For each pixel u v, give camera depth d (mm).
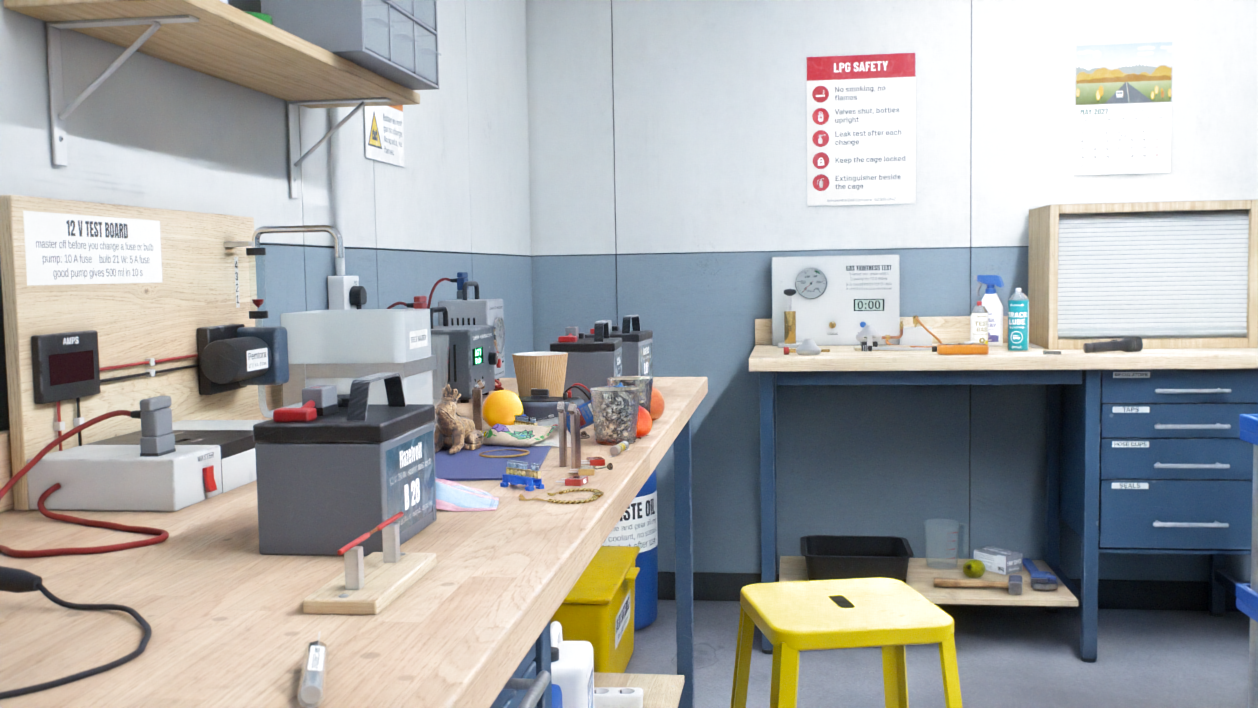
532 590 997
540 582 1022
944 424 4093
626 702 2686
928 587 3700
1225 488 3433
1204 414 3426
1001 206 4014
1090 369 3418
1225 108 3894
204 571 1081
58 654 849
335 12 1822
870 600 1856
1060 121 3968
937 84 4013
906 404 4106
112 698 757
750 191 4125
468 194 3428
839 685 3362
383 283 2712
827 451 4155
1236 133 3895
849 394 4130
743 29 4088
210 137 1911
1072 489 3813
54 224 1435
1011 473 4074
